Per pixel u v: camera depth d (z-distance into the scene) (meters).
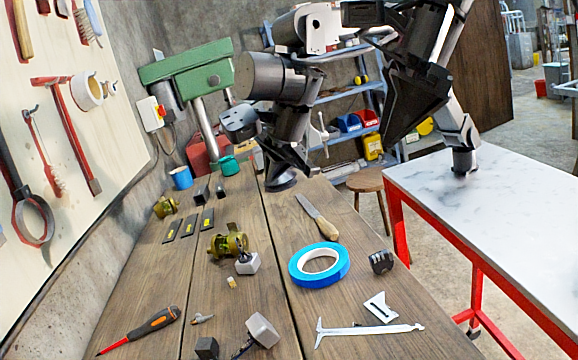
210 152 1.767
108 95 1.020
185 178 1.339
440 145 3.414
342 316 0.475
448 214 0.598
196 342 0.497
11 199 0.440
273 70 0.375
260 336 0.431
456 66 3.054
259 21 2.763
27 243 0.452
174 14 2.594
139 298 0.660
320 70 0.439
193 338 0.507
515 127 3.263
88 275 0.642
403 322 0.427
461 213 0.586
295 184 1.047
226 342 0.484
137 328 0.532
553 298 0.331
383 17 0.295
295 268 0.597
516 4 8.944
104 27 1.101
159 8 2.547
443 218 0.591
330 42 0.416
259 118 0.417
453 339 0.369
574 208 0.466
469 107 3.238
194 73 1.579
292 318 0.517
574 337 0.274
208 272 0.697
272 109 0.450
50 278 0.486
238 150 1.685
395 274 0.528
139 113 1.373
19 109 0.512
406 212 2.374
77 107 0.775
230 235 0.710
